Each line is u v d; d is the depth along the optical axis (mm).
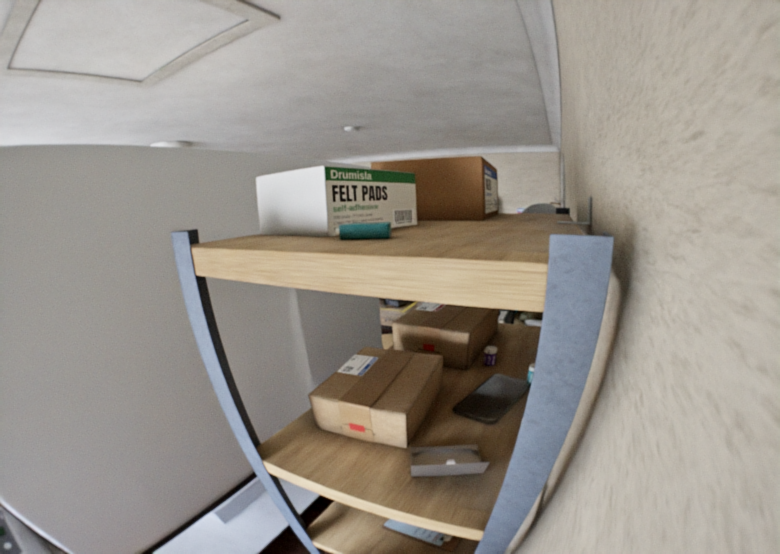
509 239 289
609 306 258
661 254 131
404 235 342
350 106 1825
